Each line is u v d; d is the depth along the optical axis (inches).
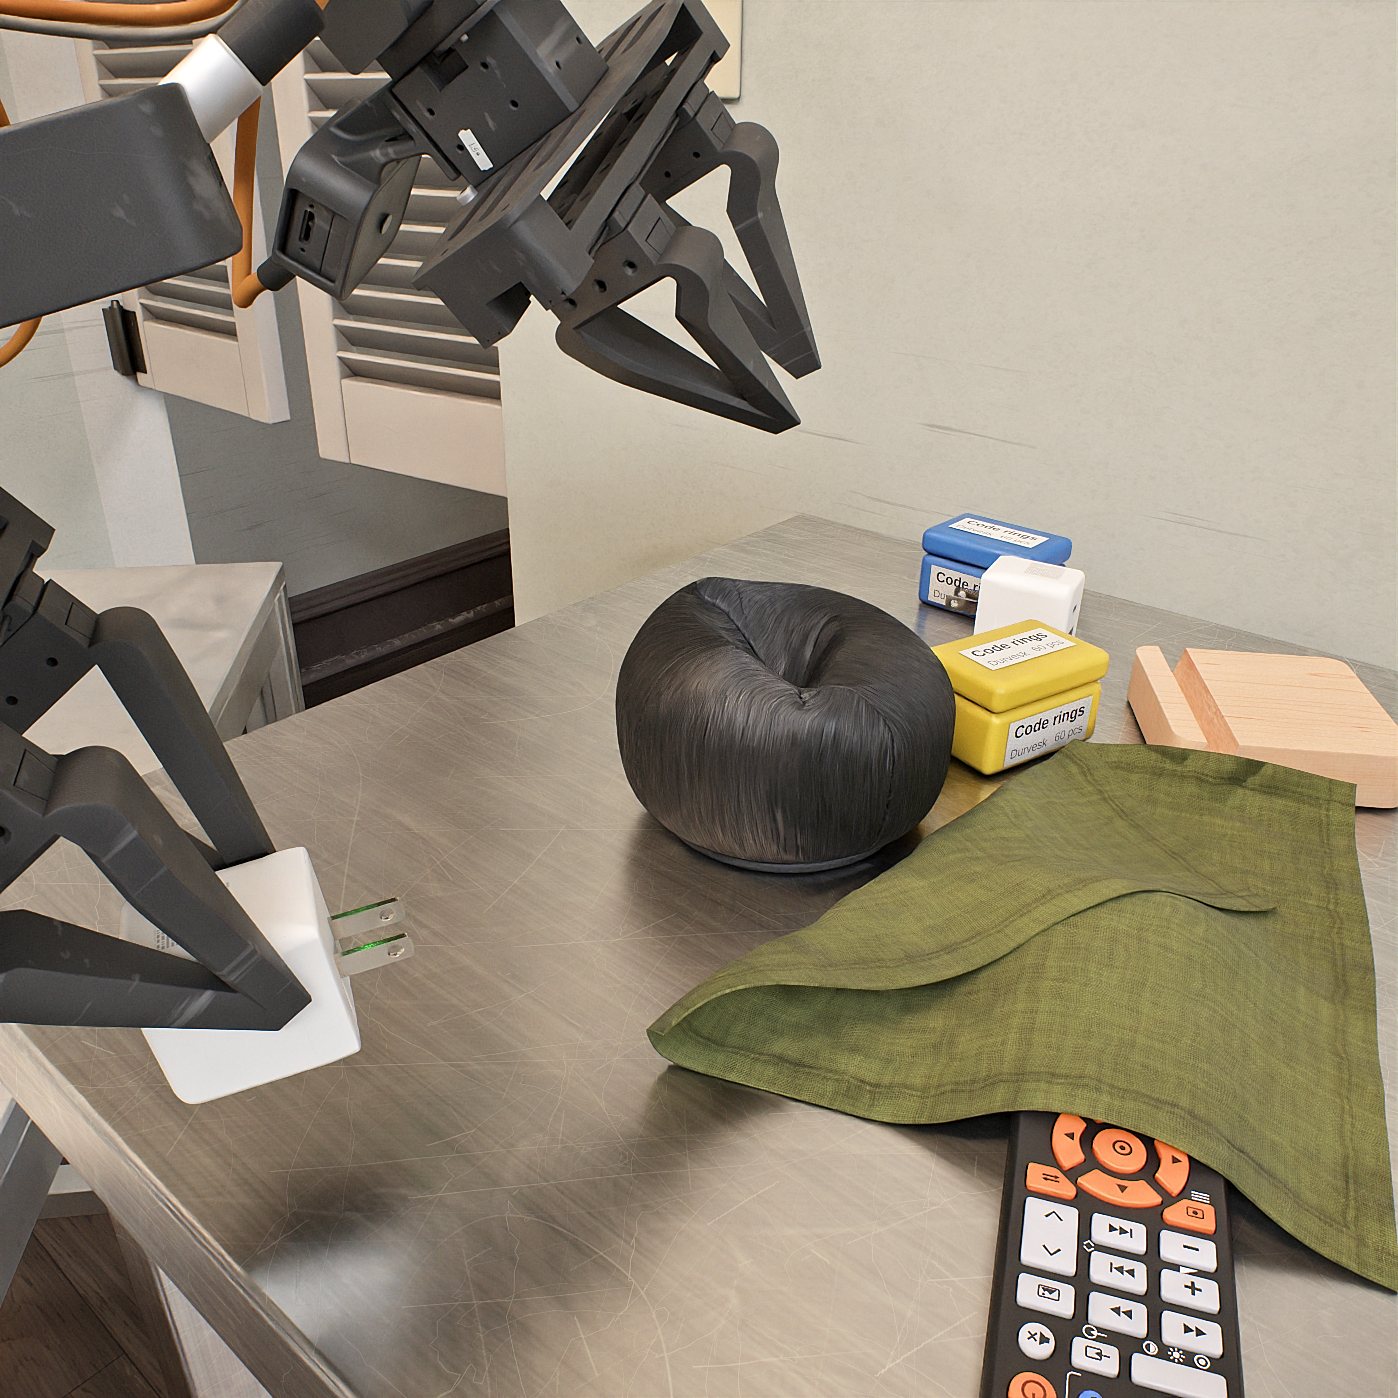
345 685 96.18
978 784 17.54
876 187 25.85
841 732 14.01
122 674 9.72
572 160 31.21
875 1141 11.47
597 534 35.59
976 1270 10.19
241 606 32.98
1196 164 21.56
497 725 19.02
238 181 16.17
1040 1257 9.53
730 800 14.43
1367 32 19.19
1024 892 13.85
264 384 50.55
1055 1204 9.99
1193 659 19.40
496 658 21.30
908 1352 9.50
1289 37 19.93
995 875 14.40
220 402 53.50
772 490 30.66
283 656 36.03
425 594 104.06
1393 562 21.70
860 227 26.44
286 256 14.80
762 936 14.29
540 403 35.25
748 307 15.30
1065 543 22.68
